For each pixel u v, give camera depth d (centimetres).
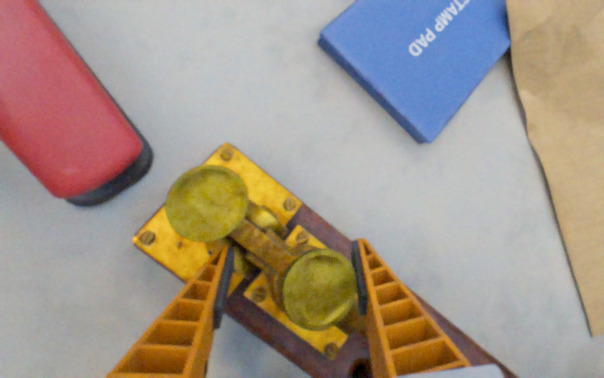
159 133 22.5
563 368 28.1
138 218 21.3
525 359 27.3
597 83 33.3
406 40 27.6
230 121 23.9
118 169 18.1
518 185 30.1
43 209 20.0
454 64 28.5
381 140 27.0
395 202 26.4
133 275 20.7
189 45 24.1
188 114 23.2
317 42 27.0
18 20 16.7
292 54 26.2
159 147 22.3
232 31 25.1
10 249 19.2
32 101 16.7
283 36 26.2
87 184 17.5
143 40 23.2
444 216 27.5
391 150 27.1
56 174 17.0
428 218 27.0
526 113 31.1
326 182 25.1
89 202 20.1
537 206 30.3
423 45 27.9
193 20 24.4
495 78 31.5
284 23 26.4
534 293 28.6
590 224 30.5
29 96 16.6
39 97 16.8
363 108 27.1
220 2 25.3
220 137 23.5
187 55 23.9
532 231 29.7
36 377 18.5
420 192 27.2
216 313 14.2
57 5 22.1
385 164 26.8
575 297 29.7
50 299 19.3
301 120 25.4
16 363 18.4
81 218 20.4
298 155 24.9
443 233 27.2
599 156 32.6
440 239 27.0
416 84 27.1
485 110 30.5
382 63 26.5
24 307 18.9
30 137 16.6
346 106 26.7
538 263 29.3
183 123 23.0
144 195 21.6
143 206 21.5
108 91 21.6
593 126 33.6
